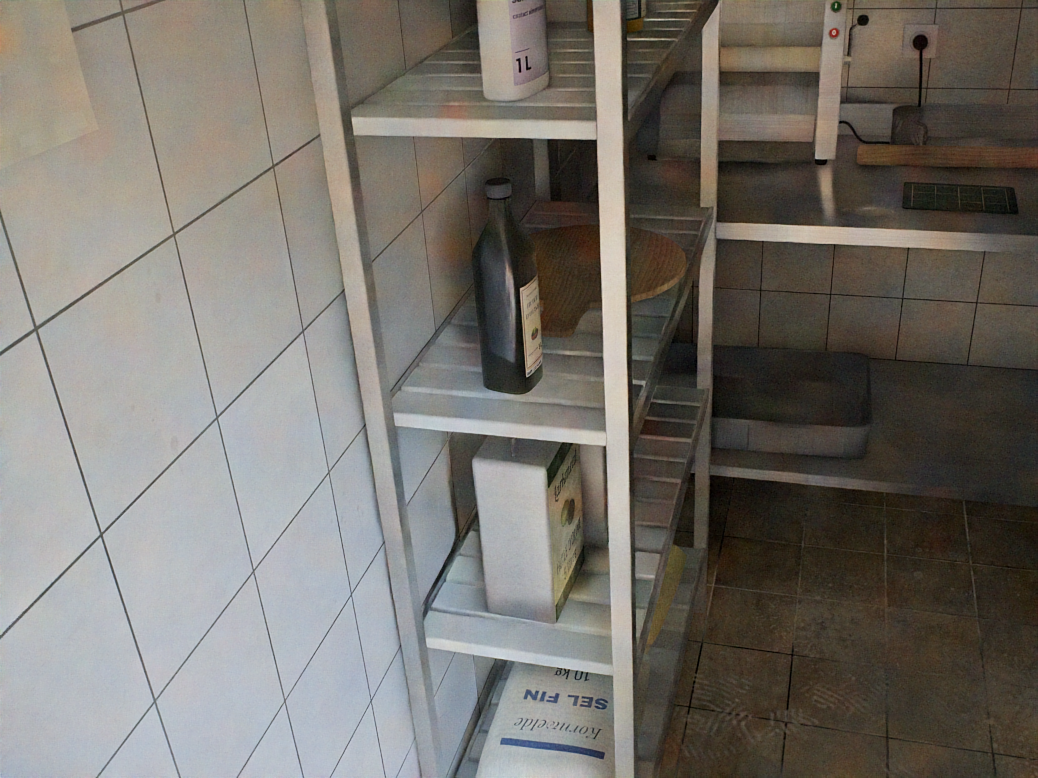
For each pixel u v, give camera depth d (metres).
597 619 1.648
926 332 3.090
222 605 1.136
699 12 1.670
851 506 2.882
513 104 1.258
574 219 2.032
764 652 2.426
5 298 0.798
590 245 1.882
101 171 0.892
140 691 1.004
